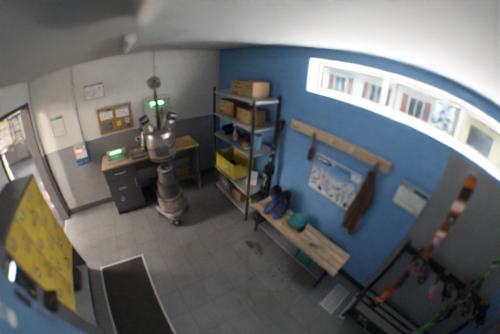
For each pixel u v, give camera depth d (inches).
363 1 13.34
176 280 77.32
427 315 35.08
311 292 73.28
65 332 21.04
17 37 8.61
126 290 67.09
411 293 45.37
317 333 54.67
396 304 51.28
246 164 127.37
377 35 24.58
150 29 36.95
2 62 11.50
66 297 35.84
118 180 100.00
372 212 62.33
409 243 44.83
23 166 146.75
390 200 54.99
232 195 127.60
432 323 26.29
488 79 9.04
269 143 105.64
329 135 71.02
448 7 4.67
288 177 99.69
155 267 81.84
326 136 72.36
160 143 83.52
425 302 38.08
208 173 160.75
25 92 52.83
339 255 72.31
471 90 21.45
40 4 6.18
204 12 27.64
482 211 22.16
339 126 67.56
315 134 76.30
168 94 115.27
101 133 98.58
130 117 106.31
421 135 41.09
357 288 71.22
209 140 149.87
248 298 72.06
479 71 9.96
